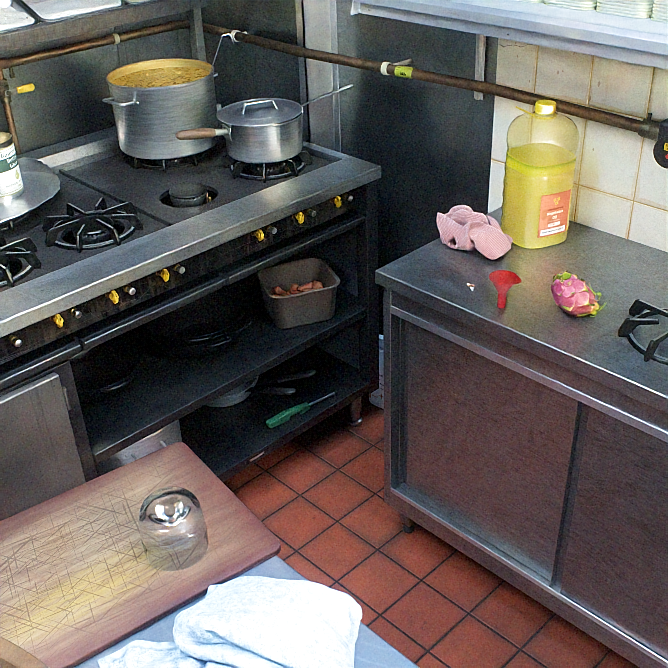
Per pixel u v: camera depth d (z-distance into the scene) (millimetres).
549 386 1770
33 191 2252
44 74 2576
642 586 1813
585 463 1792
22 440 1880
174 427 2355
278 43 2507
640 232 2071
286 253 2275
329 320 2558
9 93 2441
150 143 2398
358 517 2503
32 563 1168
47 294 1822
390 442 2260
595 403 1699
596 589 1921
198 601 1119
